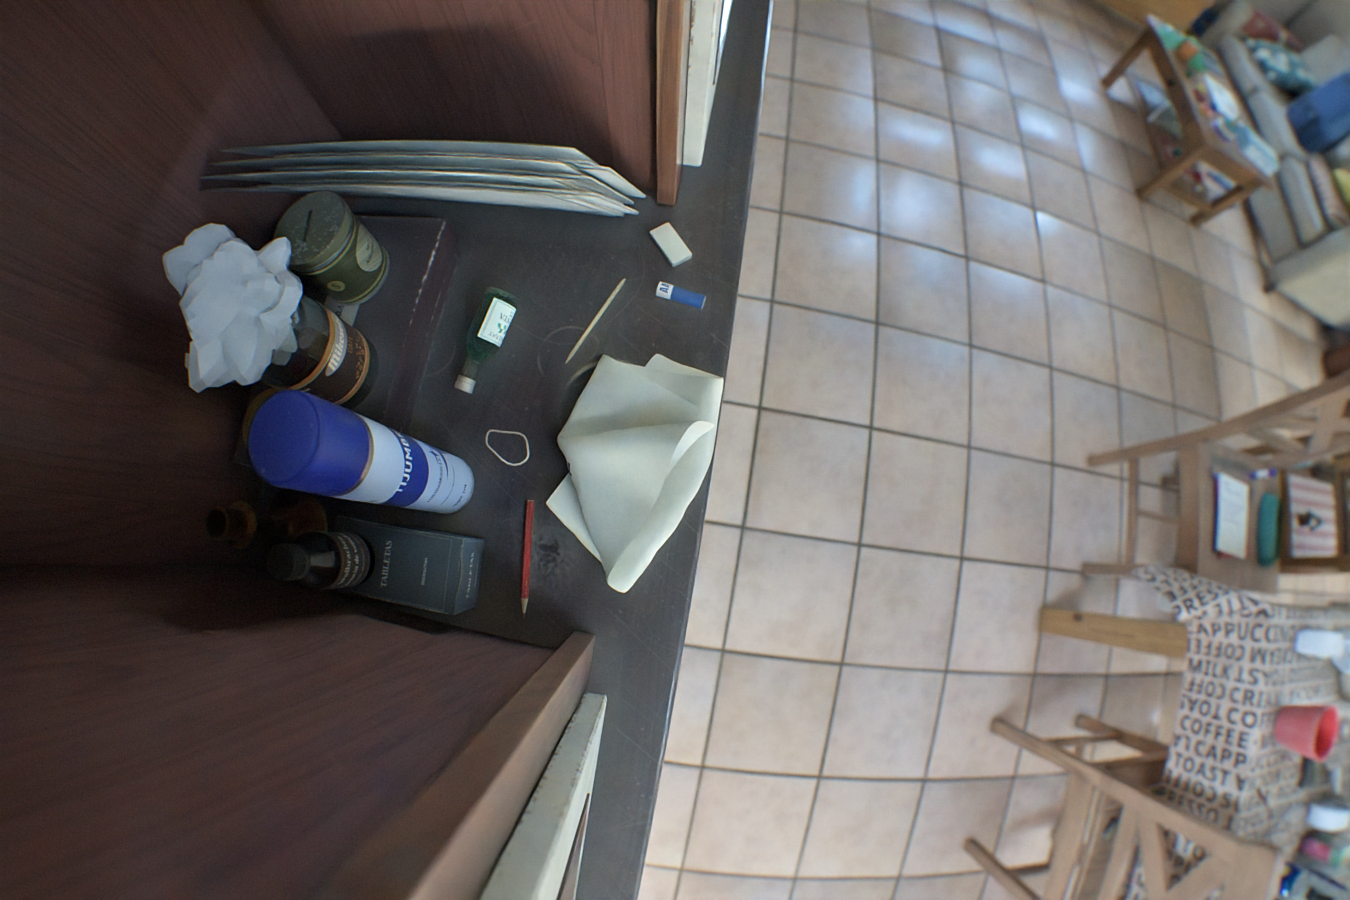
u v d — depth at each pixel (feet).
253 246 1.273
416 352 1.494
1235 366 4.911
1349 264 3.616
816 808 3.967
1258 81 4.542
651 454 1.389
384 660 0.982
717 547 4.397
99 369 0.831
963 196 5.157
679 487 1.485
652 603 1.481
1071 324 4.895
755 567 4.370
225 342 0.847
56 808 0.229
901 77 5.508
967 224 5.082
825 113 5.318
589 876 1.312
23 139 0.493
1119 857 2.190
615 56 1.158
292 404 0.775
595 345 1.622
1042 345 4.831
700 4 1.034
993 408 4.681
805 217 5.025
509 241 1.689
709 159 1.768
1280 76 4.295
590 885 1.306
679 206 1.724
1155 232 5.242
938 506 4.491
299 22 1.004
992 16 5.946
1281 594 4.323
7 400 0.596
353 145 1.051
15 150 0.485
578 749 0.958
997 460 4.584
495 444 1.558
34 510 0.681
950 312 4.861
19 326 0.600
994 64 5.684
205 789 0.373
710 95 1.484
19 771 0.234
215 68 0.909
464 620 1.458
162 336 1.010
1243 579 2.925
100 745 0.342
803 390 4.667
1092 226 5.183
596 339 1.625
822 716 4.132
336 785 0.485
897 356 4.753
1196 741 2.107
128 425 0.942
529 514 1.498
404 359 1.430
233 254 0.808
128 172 0.777
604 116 1.393
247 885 0.278
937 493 4.514
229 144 1.058
